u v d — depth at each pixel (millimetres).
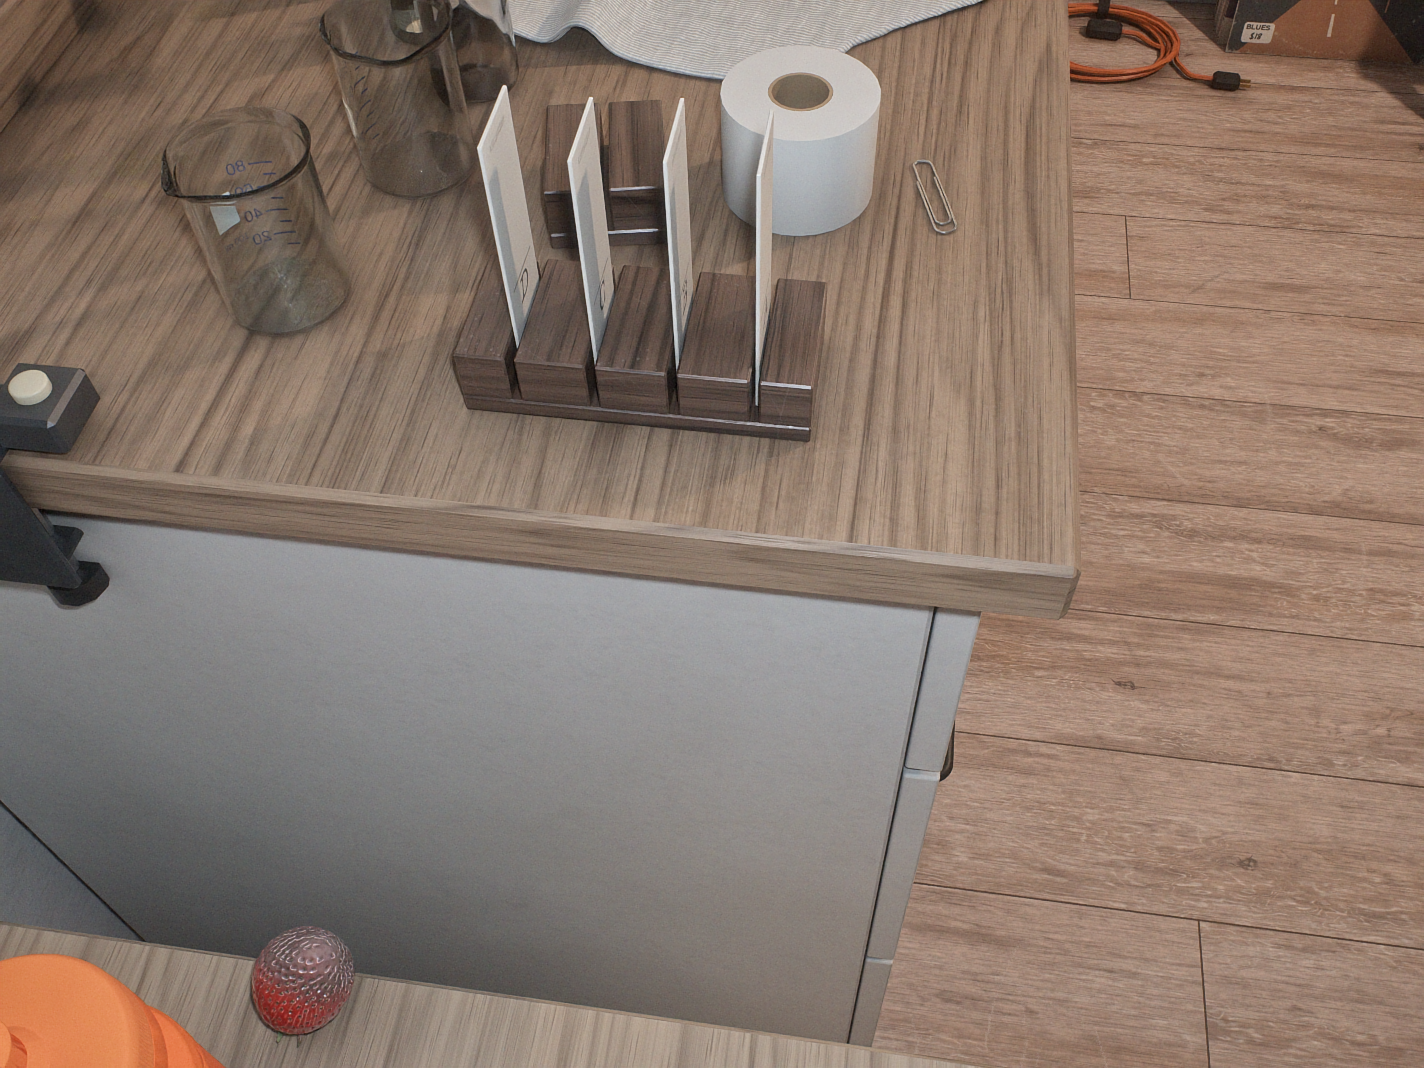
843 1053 512
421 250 560
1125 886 1316
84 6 665
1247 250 1877
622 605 547
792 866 735
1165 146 2024
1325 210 1926
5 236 571
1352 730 1415
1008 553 457
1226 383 1724
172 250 563
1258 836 1345
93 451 495
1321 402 1700
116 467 491
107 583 588
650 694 603
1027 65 630
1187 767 1393
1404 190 1949
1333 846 1337
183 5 678
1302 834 1345
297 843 819
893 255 551
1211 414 1692
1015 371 510
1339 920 1291
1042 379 507
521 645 585
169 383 516
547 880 807
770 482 479
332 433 498
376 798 745
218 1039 520
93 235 570
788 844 712
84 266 558
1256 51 2159
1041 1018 1240
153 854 874
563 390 486
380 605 576
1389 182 1961
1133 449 1659
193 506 499
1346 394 1707
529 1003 526
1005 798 1376
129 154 604
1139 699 1444
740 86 544
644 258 554
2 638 655
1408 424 1674
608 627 562
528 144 602
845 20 651
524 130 608
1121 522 1590
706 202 575
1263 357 1750
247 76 639
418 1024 522
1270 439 1664
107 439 499
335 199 581
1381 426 1673
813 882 749
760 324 461
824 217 554
